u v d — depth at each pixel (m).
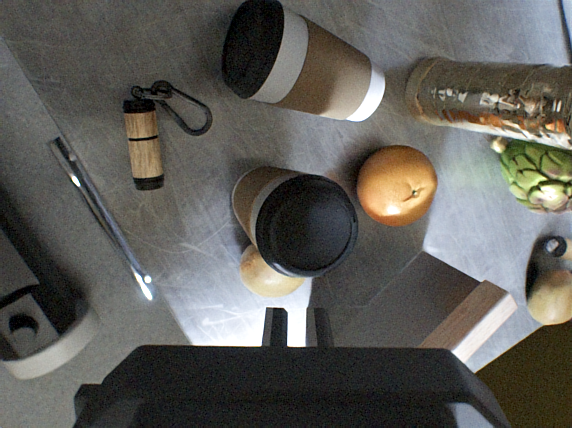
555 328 1.093
